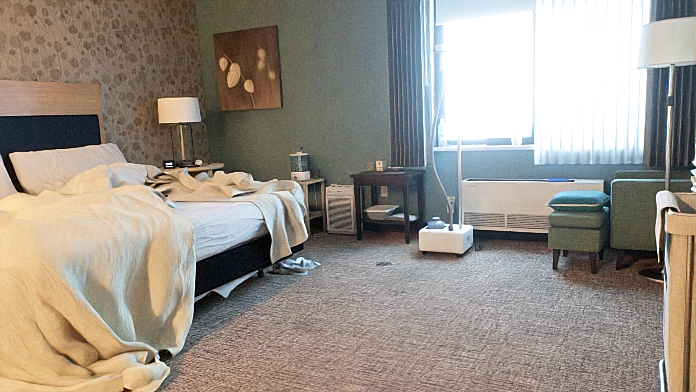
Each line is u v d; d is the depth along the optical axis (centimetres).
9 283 219.1
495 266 386.8
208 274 306.1
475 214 454.9
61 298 222.2
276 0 538.8
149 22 533.5
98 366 233.5
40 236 232.7
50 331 222.3
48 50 444.9
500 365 238.0
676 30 309.8
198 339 283.5
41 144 430.1
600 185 406.4
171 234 272.0
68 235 238.2
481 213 452.1
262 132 571.7
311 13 522.7
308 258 434.8
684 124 377.6
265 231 351.5
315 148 543.9
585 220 354.6
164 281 265.4
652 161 385.8
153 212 279.7
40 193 402.0
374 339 271.5
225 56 574.2
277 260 364.6
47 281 220.4
